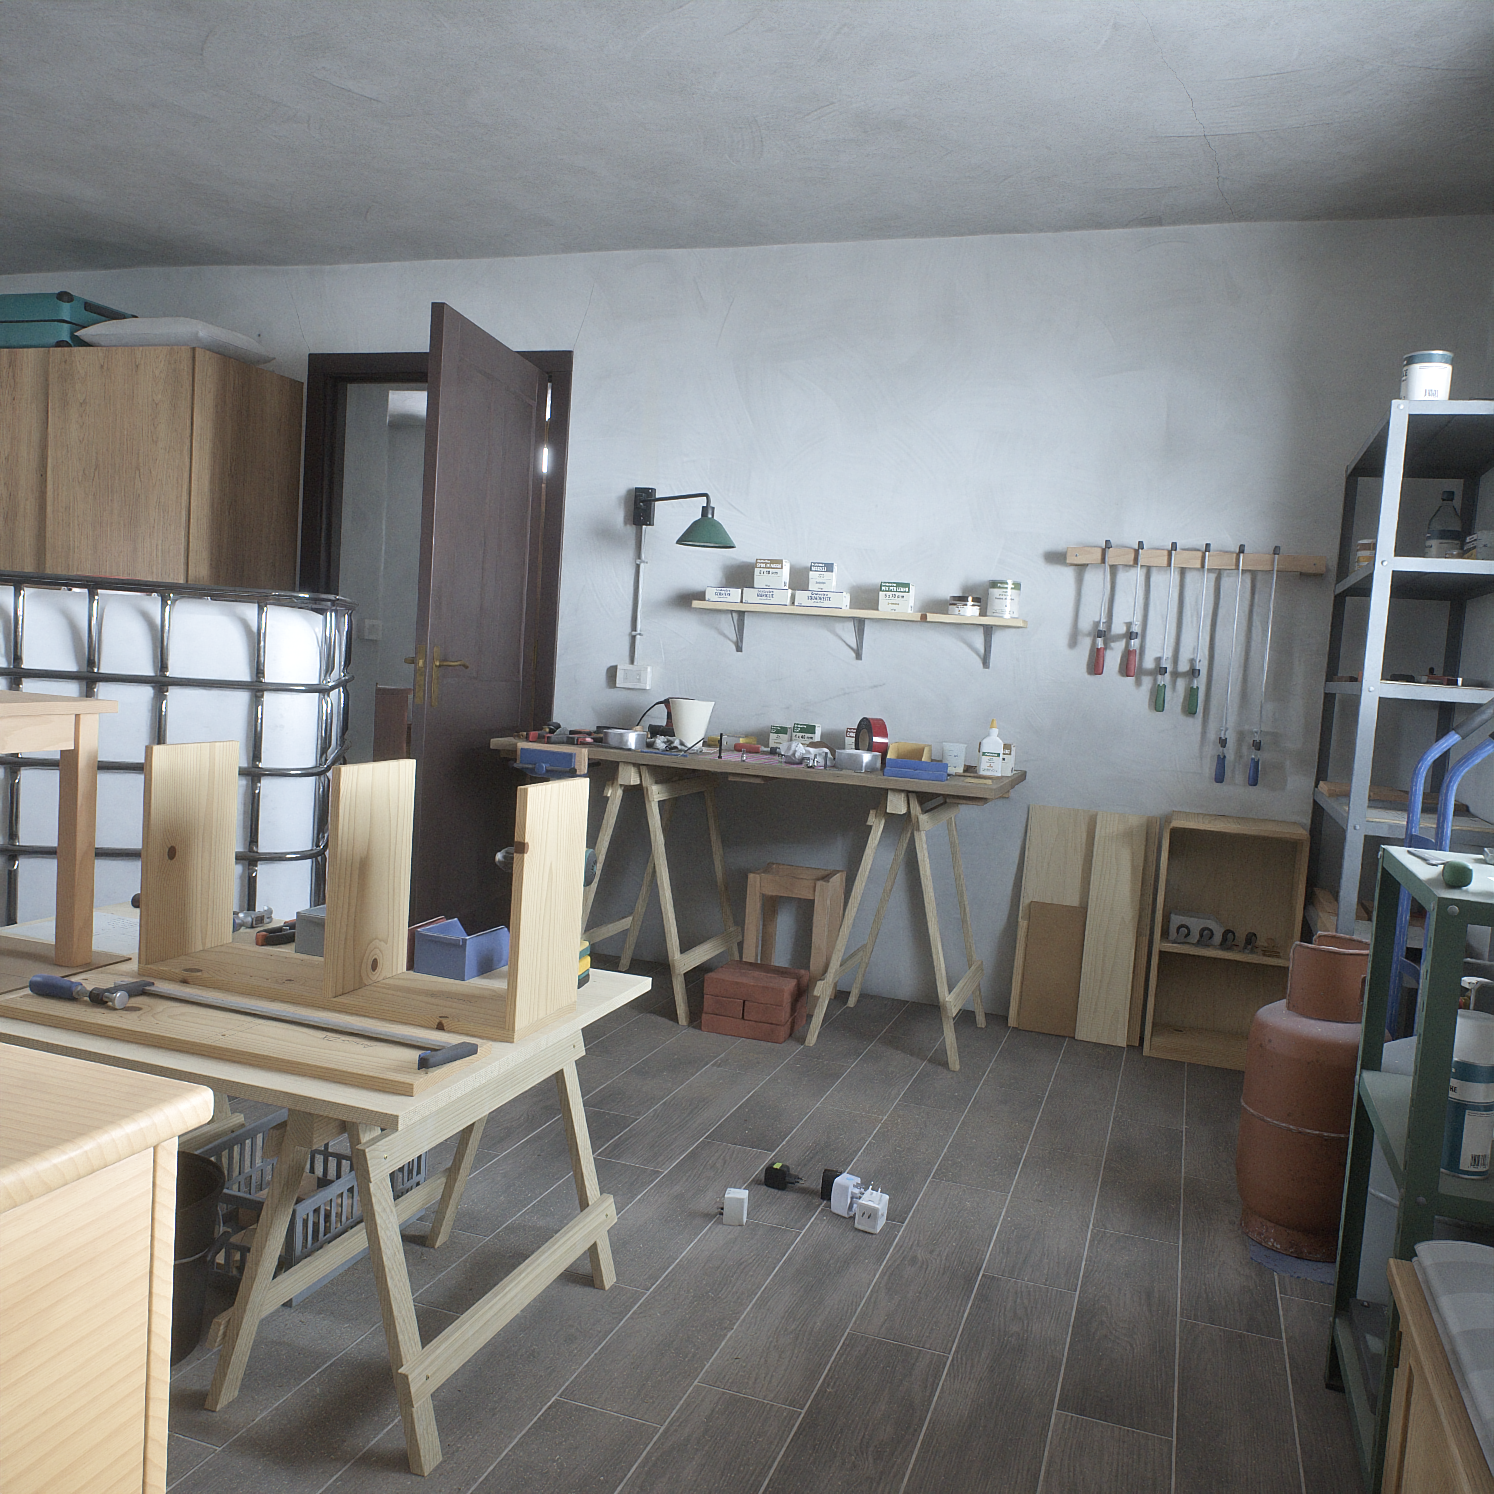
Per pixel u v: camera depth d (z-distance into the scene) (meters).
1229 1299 2.362
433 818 3.873
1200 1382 2.076
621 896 4.613
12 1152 0.408
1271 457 3.845
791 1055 3.625
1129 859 3.970
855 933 4.338
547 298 4.588
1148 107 3.068
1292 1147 2.518
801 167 3.605
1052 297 4.026
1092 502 4.022
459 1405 1.880
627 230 4.284
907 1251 2.467
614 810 3.896
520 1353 2.027
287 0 2.826
